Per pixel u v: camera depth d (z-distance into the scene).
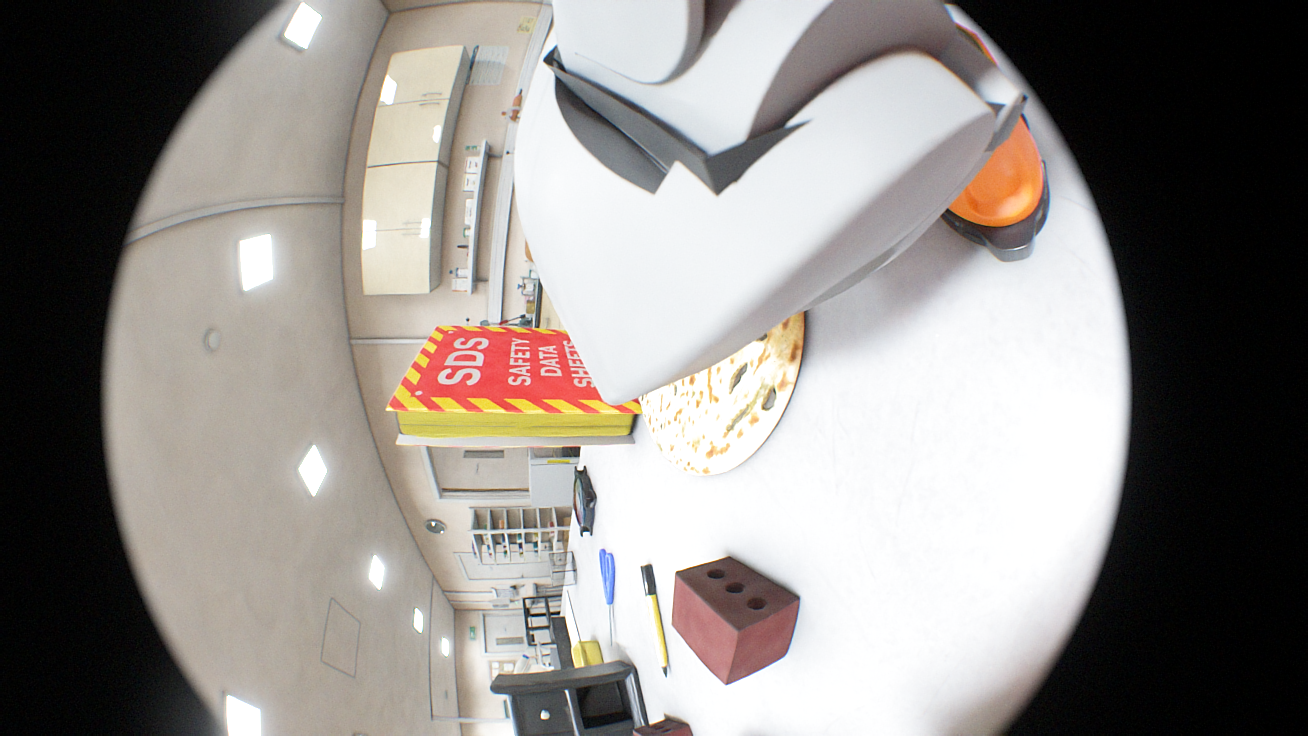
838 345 0.133
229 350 0.702
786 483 0.166
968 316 0.064
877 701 0.062
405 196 1.557
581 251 0.057
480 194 1.904
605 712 0.349
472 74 1.361
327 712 0.629
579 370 0.434
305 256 1.290
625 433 0.398
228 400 0.711
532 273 2.220
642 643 0.354
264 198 0.682
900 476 0.096
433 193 1.624
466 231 1.973
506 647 4.786
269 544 0.891
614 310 0.055
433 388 0.329
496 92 1.524
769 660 0.129
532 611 5.613
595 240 0.052
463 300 2.383
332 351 1.885
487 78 1.424
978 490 0.057
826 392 0.142
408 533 3.516
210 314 0.514
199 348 0.464
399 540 3.147
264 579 0.738
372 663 1.569
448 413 0.316
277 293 1.072
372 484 2.623
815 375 0.149
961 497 0.065
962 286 0.064
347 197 1.558
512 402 0.340
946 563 0.063
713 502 0.238
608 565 0.499
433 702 2.448
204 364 0.511
